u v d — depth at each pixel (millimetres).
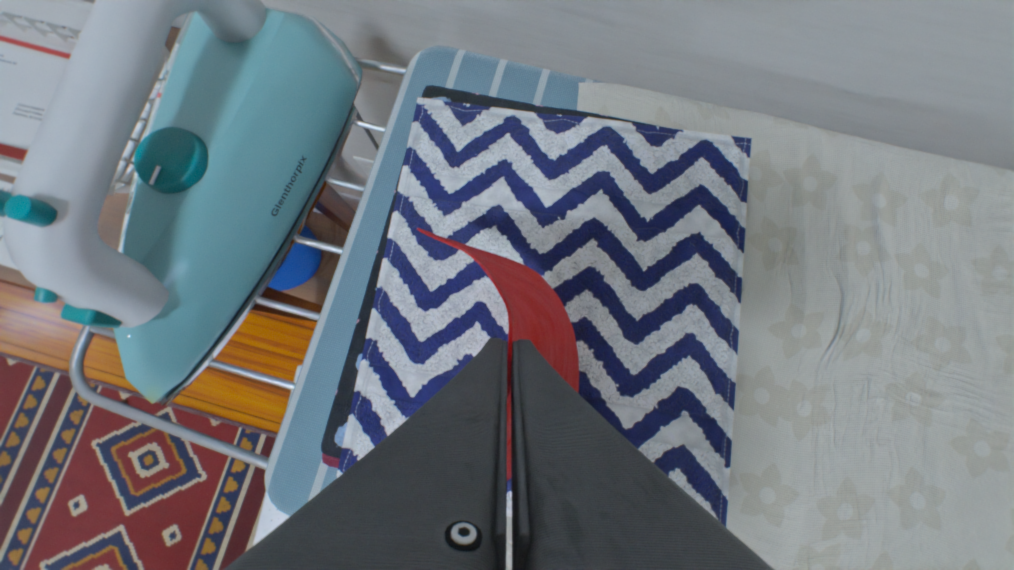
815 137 330
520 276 226
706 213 309
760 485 287
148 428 1166
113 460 1153
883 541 280
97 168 213
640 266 303
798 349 303
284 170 303
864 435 292
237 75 281
